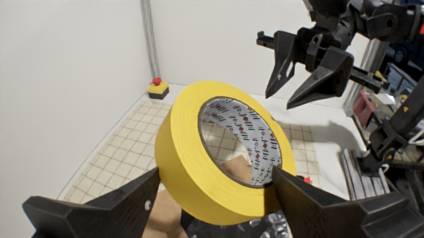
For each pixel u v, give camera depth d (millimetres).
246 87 773
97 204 64
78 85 416
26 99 262
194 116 120
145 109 682
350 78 166
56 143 359
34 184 284
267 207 105
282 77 190
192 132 110
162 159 111
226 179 103
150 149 524
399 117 297
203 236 332
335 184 428
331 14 166
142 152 513
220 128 607
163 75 828
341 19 192
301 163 492
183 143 101
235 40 654
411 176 901
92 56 445
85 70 431
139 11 606
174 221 356
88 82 451
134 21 595
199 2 587
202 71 771
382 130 347
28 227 242
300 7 521
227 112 171
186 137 105
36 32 251
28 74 258
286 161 148
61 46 331
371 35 186
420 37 168
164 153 109
